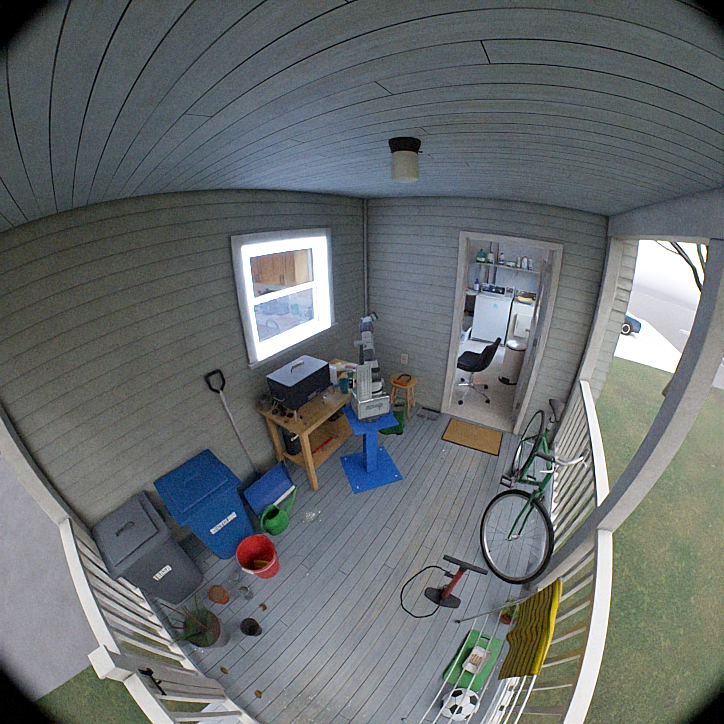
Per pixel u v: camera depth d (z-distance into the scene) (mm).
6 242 435
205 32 168
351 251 2830
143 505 1225
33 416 710
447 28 216
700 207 422
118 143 403
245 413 2114
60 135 212
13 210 334
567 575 1003
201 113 435
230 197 1526
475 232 2327
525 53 233
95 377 1052
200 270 1520
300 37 241
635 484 757
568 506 1537
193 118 447
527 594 1308
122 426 1227
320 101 504
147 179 808
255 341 2031
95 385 1054
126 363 1217
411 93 467
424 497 2220
